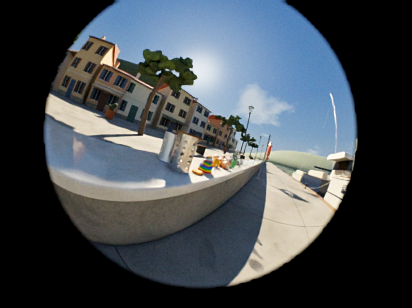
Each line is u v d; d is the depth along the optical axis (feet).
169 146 1.815
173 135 1.834
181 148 1.515
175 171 1.483
